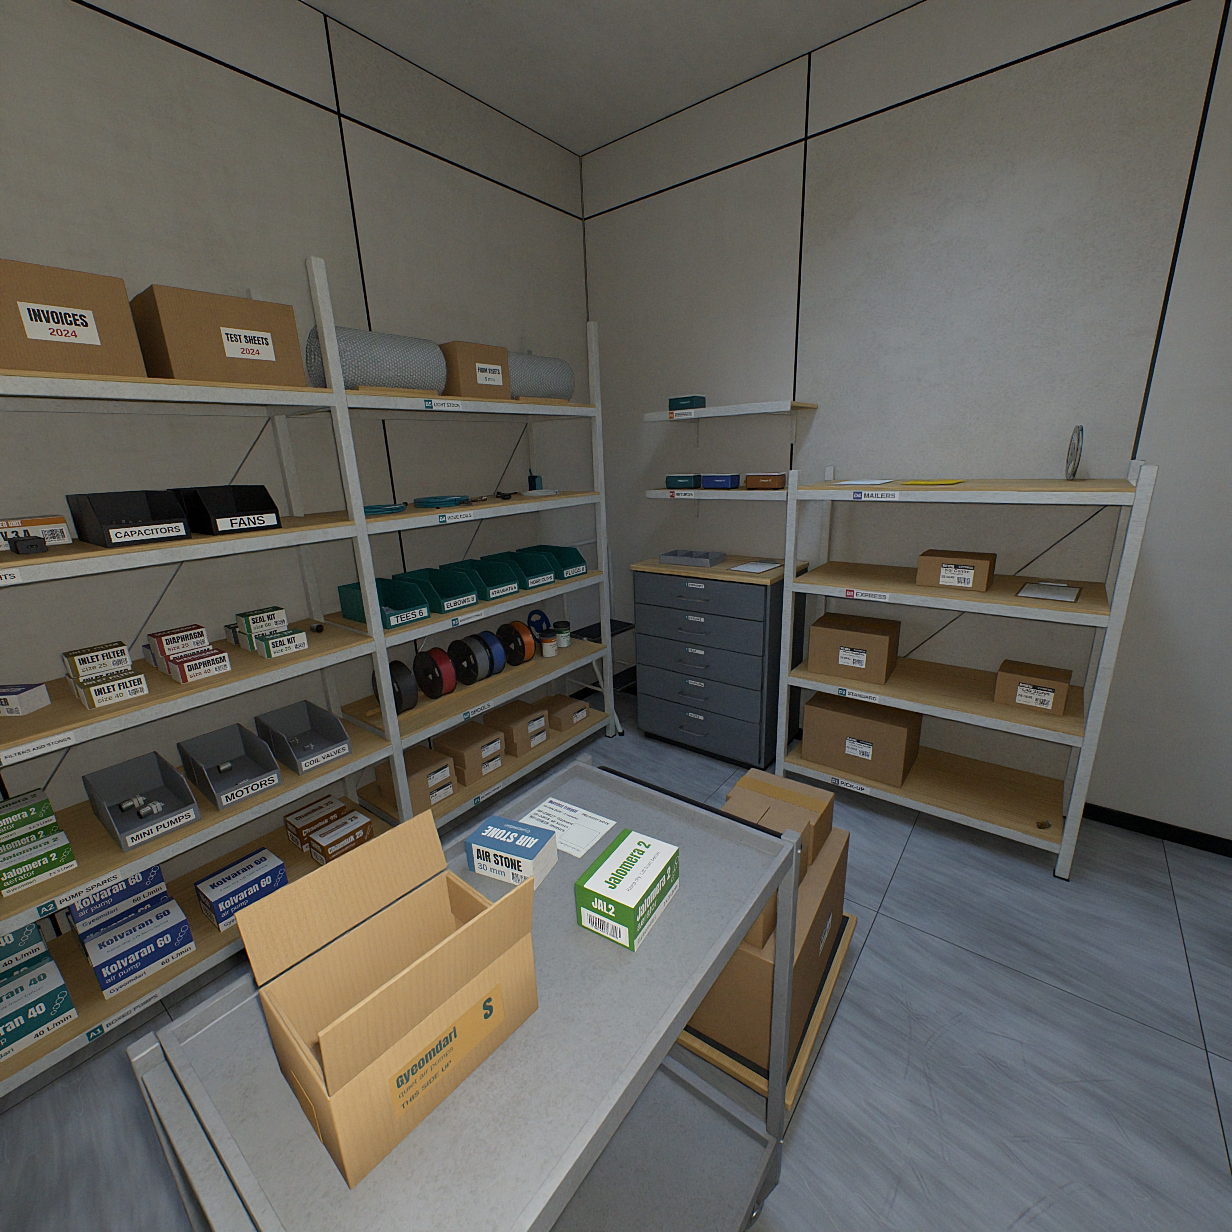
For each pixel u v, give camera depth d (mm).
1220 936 1694
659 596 2683
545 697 3218
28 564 1215
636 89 2375
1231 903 1810
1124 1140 1215
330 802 2125
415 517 1924
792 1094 1213
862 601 2569
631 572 3335
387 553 2361
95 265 1560
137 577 1727
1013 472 2120
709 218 2570
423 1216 478
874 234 2204
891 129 2093
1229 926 1727
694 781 2595
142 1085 596
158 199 1643
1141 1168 1168
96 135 1527
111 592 1684
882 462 2381
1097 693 1752
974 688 2160
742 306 2575
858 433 2410
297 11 1846
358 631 1999
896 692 2152
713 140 2479
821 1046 1430
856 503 2483
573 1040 617
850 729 2308
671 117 2564
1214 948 1656
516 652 2605
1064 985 1563
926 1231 1088
